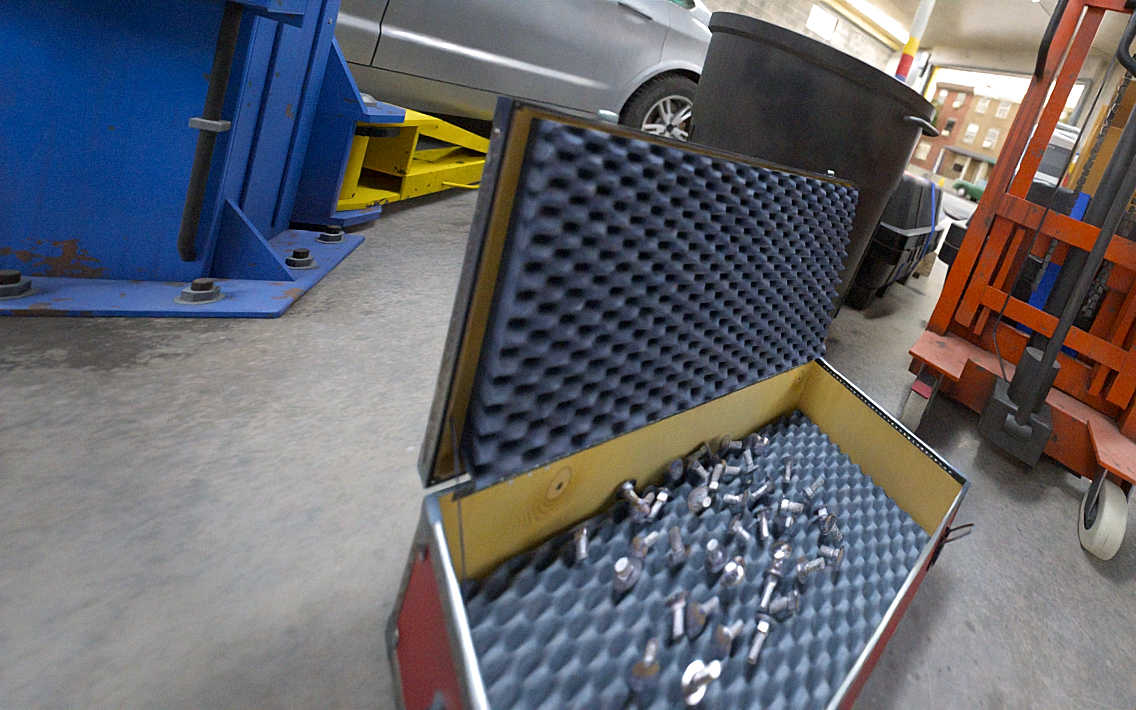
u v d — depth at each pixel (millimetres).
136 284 631
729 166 574
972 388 1107
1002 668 586
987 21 7791
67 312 565
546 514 491
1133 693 621
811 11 10024
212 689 343
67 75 554
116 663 338
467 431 419
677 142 533
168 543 408
